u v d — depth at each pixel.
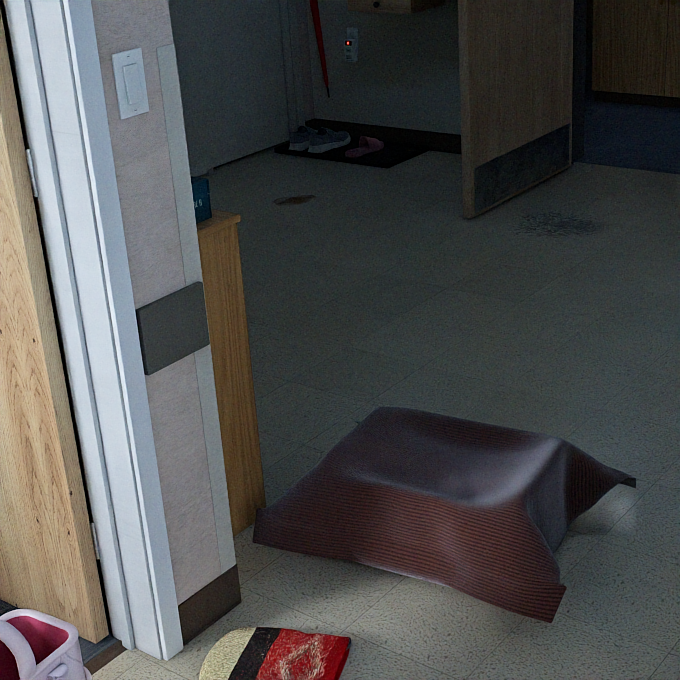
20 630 2.136
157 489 2.406
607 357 3.781
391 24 6.117
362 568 2.806
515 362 3.791
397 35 6.118
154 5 2.163
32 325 2.307
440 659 2.487
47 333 2.316
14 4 2.052
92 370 2.317
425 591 2.707
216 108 6.095
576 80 5.724
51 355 2.335
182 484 2.485
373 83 6.320
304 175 5.958
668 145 6.026
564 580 2.711
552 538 2.728
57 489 2.464
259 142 6.407
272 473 3.245
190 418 2.464
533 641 2.520
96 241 2.166
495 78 5.032
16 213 2.209
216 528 2.599
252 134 6.350
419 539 2.670
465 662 2.473
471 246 4.826
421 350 3.924
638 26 6.651
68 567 2.548
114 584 2.525
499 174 5.216
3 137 2.150
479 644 2.523
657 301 4.173
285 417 3.545
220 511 2.598
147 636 2.541
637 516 2.933
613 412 3.439
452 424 2.960
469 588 2.585
